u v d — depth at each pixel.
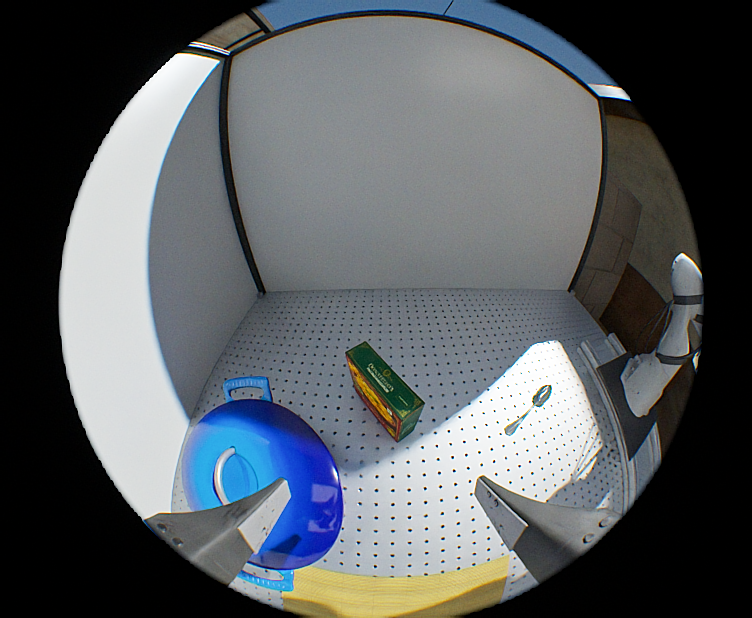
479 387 0.351
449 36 0.127
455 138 0.348
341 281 0.618
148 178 0.126
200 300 0.351
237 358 0.413
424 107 0.302
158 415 0.165
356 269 0.591
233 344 0.449
